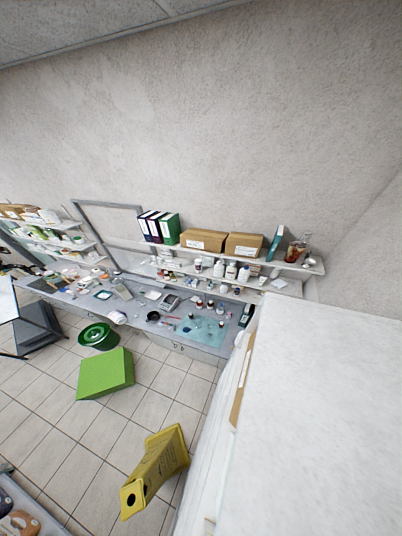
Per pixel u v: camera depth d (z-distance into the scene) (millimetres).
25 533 957
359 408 221
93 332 1831
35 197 1415
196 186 859
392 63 428
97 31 517
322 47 443
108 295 1741
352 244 705
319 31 427
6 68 733
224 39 485
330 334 309
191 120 656
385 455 188
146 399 1639
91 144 875
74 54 621
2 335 2243
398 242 471
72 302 1680
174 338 1340
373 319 334
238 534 151
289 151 629
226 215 932
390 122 500
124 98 674
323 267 835
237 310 1559
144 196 1021
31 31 511
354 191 657
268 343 297
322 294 814
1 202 1681
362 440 197
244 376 409
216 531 155
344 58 445
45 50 607
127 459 1323
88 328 1920
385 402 226
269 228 905
